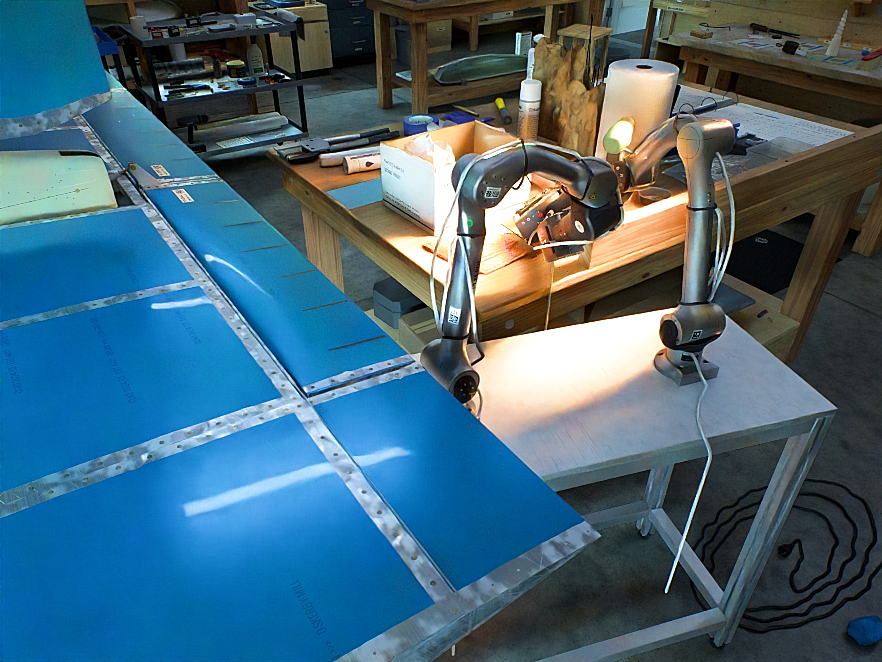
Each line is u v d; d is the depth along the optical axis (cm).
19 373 89.8
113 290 108.7
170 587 64.0
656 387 130.8
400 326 239.4
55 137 168.3
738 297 259.2
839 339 284.7
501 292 142.8
